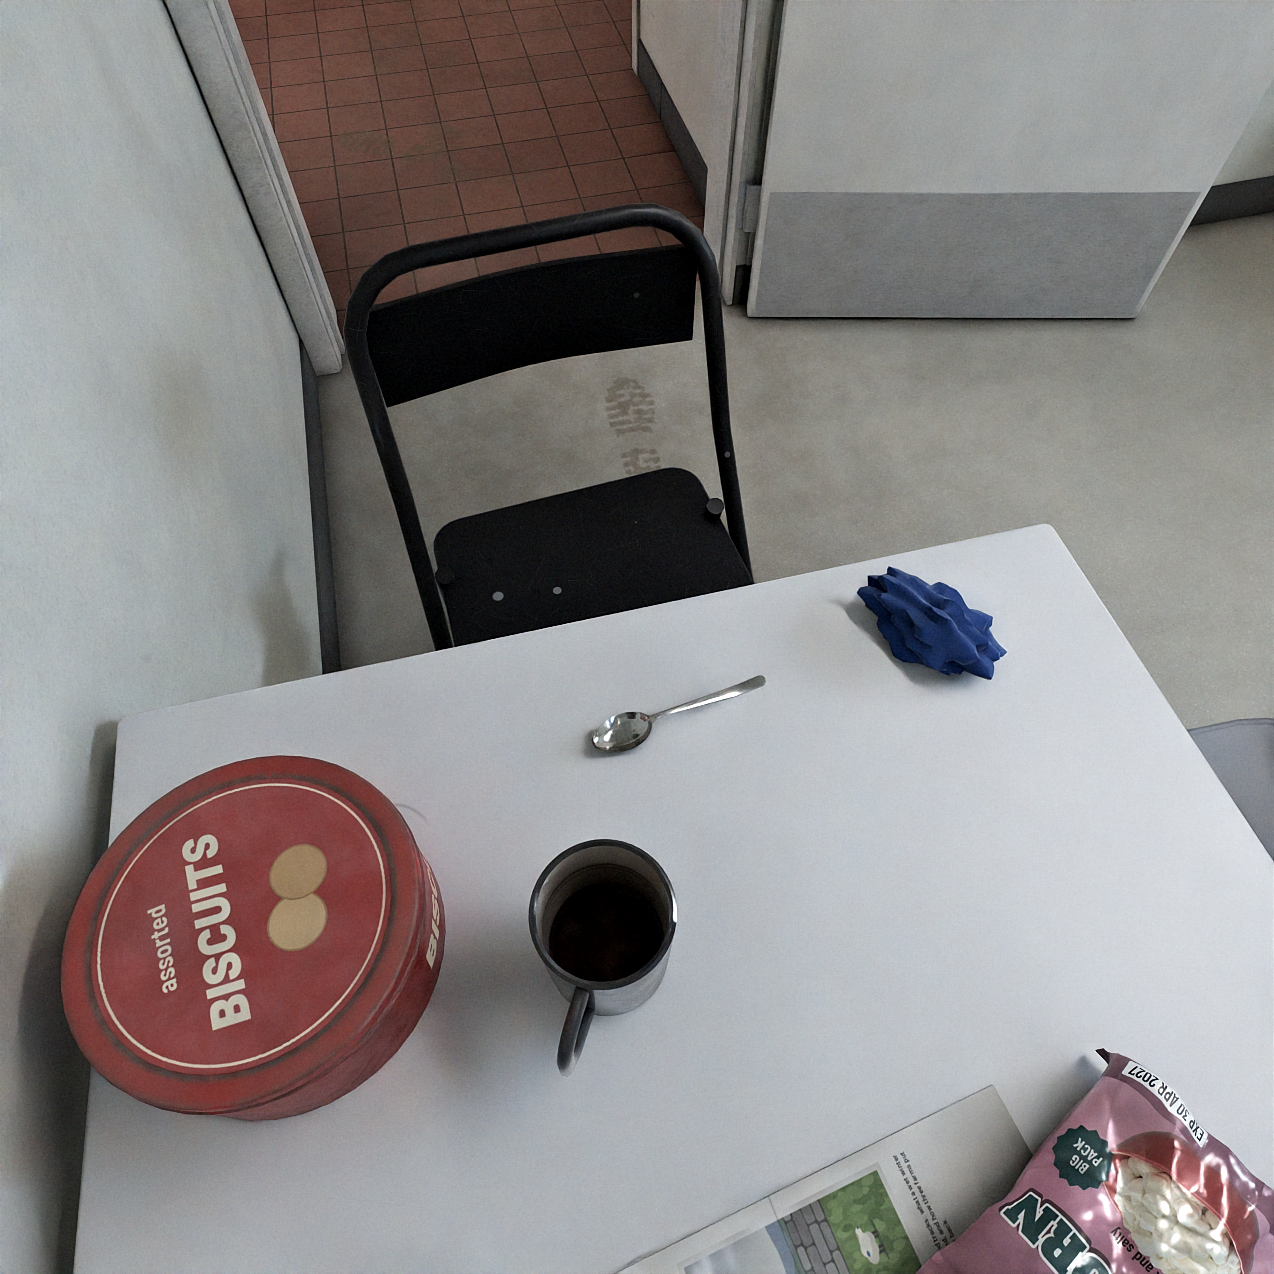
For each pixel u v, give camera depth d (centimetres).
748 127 169.2
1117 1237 43.9
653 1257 46.5
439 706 64.6
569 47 267.6
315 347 184.2
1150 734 63.2
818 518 168.5
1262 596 158.3
